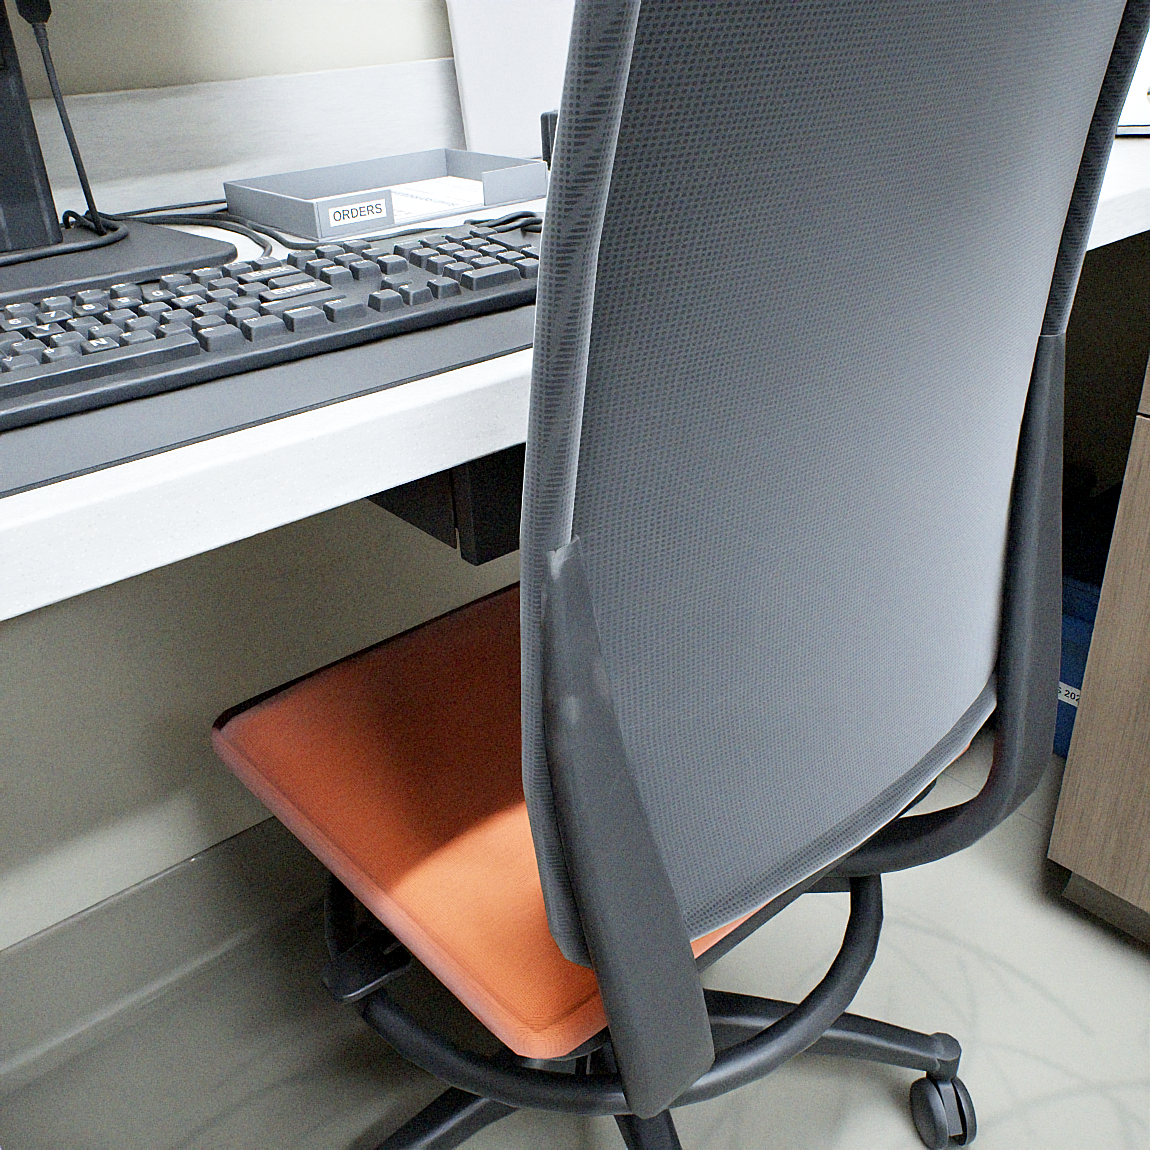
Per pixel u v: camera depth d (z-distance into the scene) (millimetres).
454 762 878
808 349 537
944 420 648
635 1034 603
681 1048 631
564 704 527
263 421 523
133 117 984
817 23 441
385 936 888
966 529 730
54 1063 1255
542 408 467
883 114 487
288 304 617
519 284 672
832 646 654
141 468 483
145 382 547
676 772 614
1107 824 1248
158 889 1297
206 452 496
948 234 564
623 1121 994
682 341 493
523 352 604
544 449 475
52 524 451
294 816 852
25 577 451
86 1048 1271
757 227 482
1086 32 581
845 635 658
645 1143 968
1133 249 1703
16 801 1152
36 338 575
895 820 902
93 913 1250
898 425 613
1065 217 700
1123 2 620
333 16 1088
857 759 705
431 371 574
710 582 572
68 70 959
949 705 779
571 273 438
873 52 465
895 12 460
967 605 769
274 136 1069
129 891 1271
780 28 434
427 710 928
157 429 515
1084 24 573
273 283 650
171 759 1252
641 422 504
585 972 700
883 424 602
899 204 525
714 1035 1076
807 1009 851
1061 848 1307
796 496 581
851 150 488
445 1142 1002
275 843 1384
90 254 808
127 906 1277
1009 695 815
